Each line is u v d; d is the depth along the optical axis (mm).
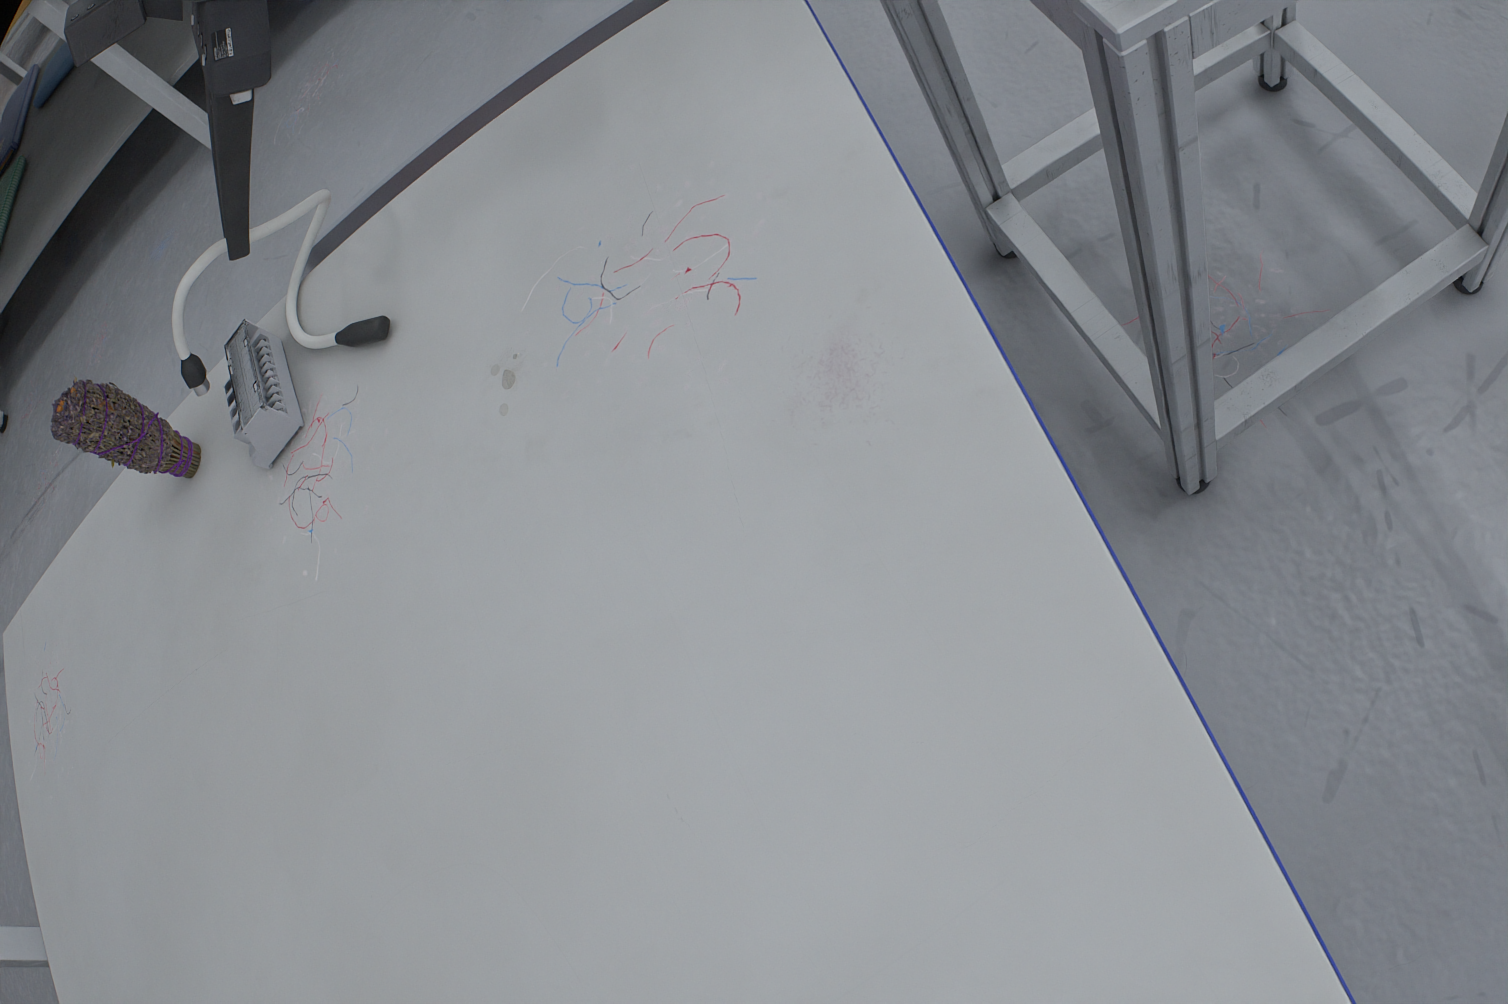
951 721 377
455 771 406
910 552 395
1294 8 1124
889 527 399
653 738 394
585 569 418
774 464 414
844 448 410
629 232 458
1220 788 356
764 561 404
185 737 444
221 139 336
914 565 394
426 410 457
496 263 471
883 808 373
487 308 465
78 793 457
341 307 490
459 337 464
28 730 485
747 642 397
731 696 393
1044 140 1151
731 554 407
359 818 409
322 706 428
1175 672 371
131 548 491
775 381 423
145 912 423
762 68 471
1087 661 375
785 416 418
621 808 389
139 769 447
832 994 358
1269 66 1218
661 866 381
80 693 476
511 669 413
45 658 495
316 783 418
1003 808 366
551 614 415
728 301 437
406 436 455
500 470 438
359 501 452
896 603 391
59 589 506
